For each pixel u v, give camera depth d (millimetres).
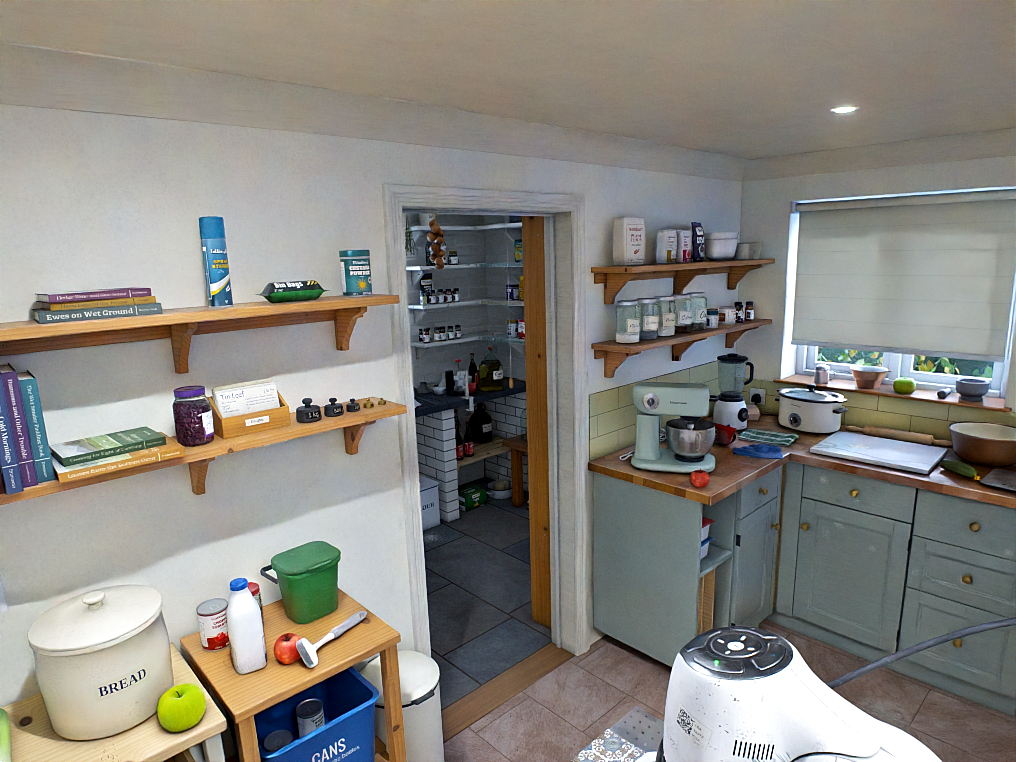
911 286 2913
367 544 2036
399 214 1946
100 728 1276
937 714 2423
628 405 2910
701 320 2973
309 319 1783
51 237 1360
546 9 1157
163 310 1490
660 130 2382
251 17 1139
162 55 1322
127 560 1551
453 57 1425
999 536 2280
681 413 2573
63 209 1368
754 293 3429
